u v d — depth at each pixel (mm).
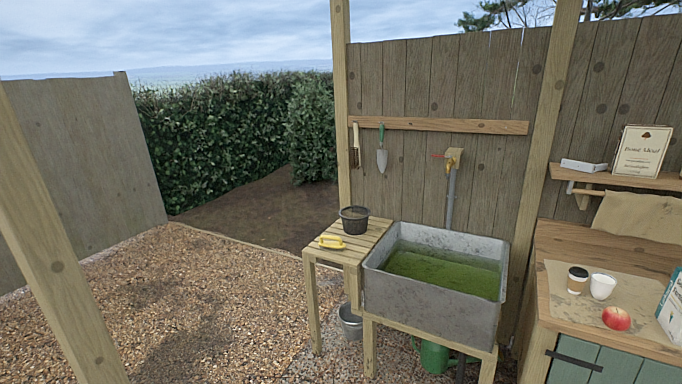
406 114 1886
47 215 767
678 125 1345
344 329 2165
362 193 2235
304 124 4773
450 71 1691
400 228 2095
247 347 2172
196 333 2310
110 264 3222
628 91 1383
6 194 698
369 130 2038
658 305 1143
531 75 1528
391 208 2165
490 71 1604
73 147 3054
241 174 5226
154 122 3822
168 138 3997
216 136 4722
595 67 1407
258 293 2694
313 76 7126
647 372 1060
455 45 1637
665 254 1487
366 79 1928
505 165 1725
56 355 2183
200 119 4450
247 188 5135
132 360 2116
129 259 3294
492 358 1448
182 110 4247
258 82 5372
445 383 1857
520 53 1519
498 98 1629
